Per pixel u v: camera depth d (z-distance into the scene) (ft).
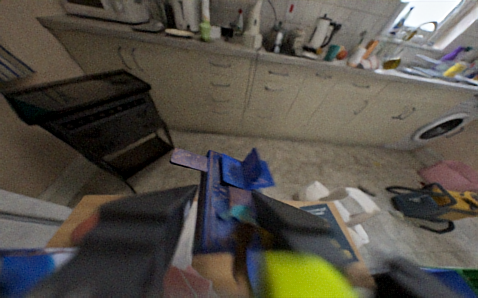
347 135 5.163
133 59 2.998
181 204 0.200
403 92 3.717
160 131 4.934
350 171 4.890
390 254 0.168
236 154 4.687
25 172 2.385
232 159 0.449
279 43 3.566
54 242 0.825
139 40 2.668
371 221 3.713
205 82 3.440
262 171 0.349
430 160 5.669
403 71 4.253
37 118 1.526
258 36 2.860
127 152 3.456
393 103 4.006
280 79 3.397
